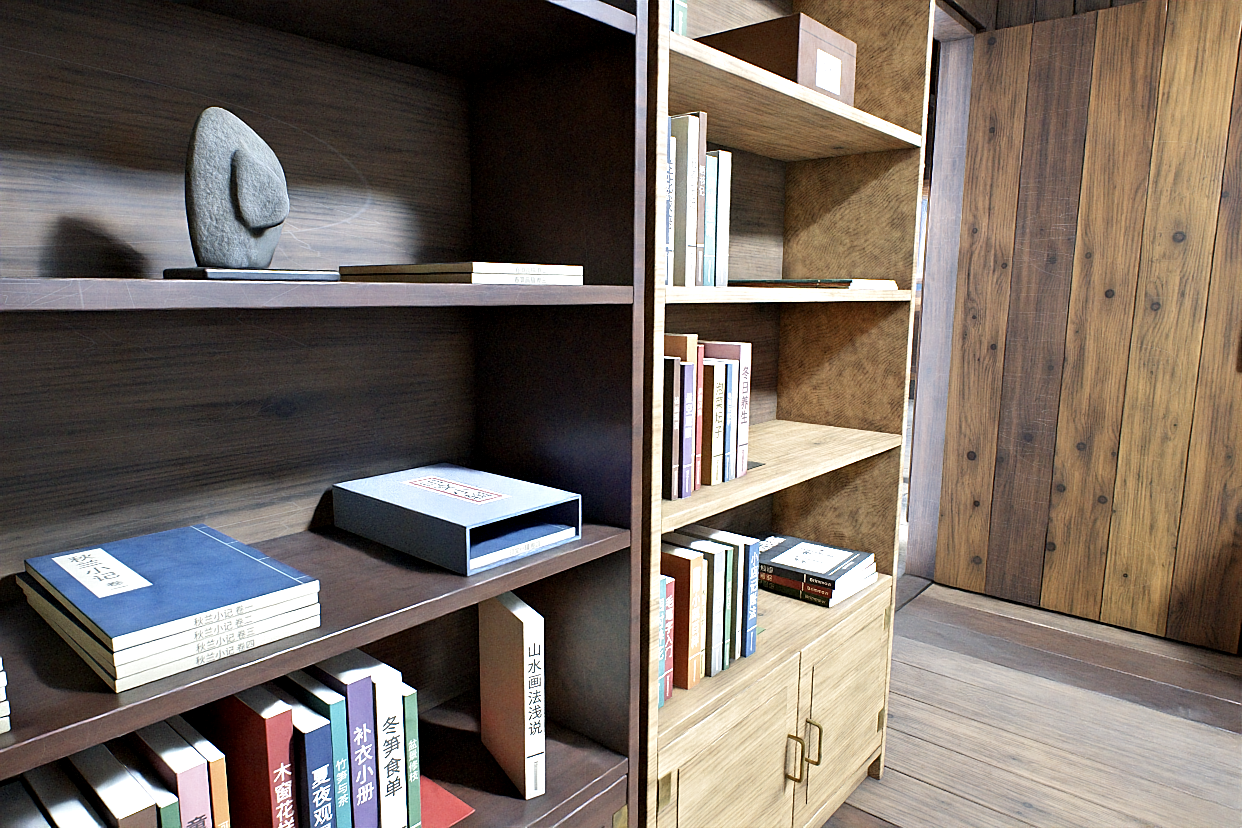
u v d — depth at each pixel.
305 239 0.959
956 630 2.652
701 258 1.143
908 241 1.644
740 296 1.149
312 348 0.981
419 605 0.770
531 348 1.095
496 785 1.002
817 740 1.529
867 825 1.679
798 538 1.821
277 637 0.686
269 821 0.740
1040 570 2.803
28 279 0.505
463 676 1.230
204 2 0.820
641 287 0.973
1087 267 2.601
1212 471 2.446
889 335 1.693
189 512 0.891
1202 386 2.438
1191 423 2.468
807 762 1.492
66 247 0.775
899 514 1.738
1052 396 2.714
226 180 0.723
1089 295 2.607
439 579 0.834
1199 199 2.389
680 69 1.055
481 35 0.920
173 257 0.850
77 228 0.781
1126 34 2.459
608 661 1.067
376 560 0.891
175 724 0.740
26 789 0.695
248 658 0.653
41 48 0.743
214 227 0.722
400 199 1.053
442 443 1.150
